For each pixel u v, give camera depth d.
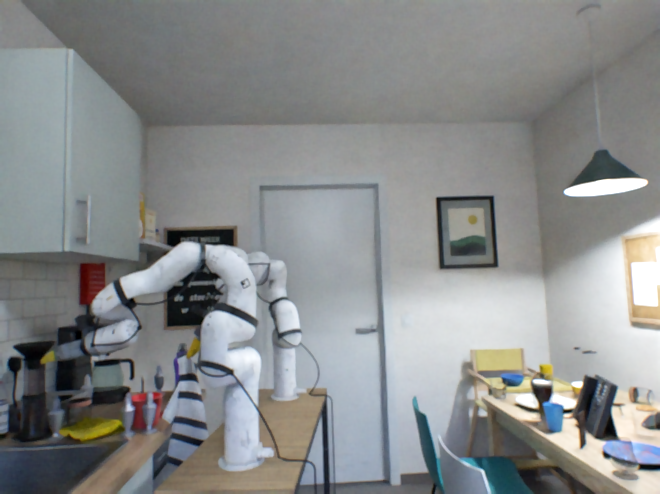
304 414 1.653
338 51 2.201
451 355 3.088
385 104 2.870
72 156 1.468
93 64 2.245
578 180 1.845
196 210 3.076
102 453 1.300
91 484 1.042
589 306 2.667
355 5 1.843
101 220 1.662
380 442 3.066
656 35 2.104
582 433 1.593
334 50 2.190
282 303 1.845
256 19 1.916
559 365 3.007
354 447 3.053
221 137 3.132
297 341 1.844
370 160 3.179
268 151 3.142
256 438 1.210
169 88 2.539
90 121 1.599
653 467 1.397
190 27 1.958
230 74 2.398
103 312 1.224
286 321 1.830
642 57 2.195
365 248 3.180
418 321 3.096
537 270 3.178
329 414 3.063
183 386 1.466
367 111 2.976
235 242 3.045
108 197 1.726
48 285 1.859
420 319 3.098
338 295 3.139
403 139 3.207
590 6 1.894
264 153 3.139
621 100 2.348
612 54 2.324
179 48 2.124
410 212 3.162
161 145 3.103
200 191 3.090
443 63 2.358
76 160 1.493
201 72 2.365
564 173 2.884
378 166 3.179
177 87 2.530
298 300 3.120
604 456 1.495
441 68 2.412
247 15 1.886
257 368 1.230
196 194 3.086
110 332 1.245
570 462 1.606
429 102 2.862
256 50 2.165
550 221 3.066
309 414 1.651
